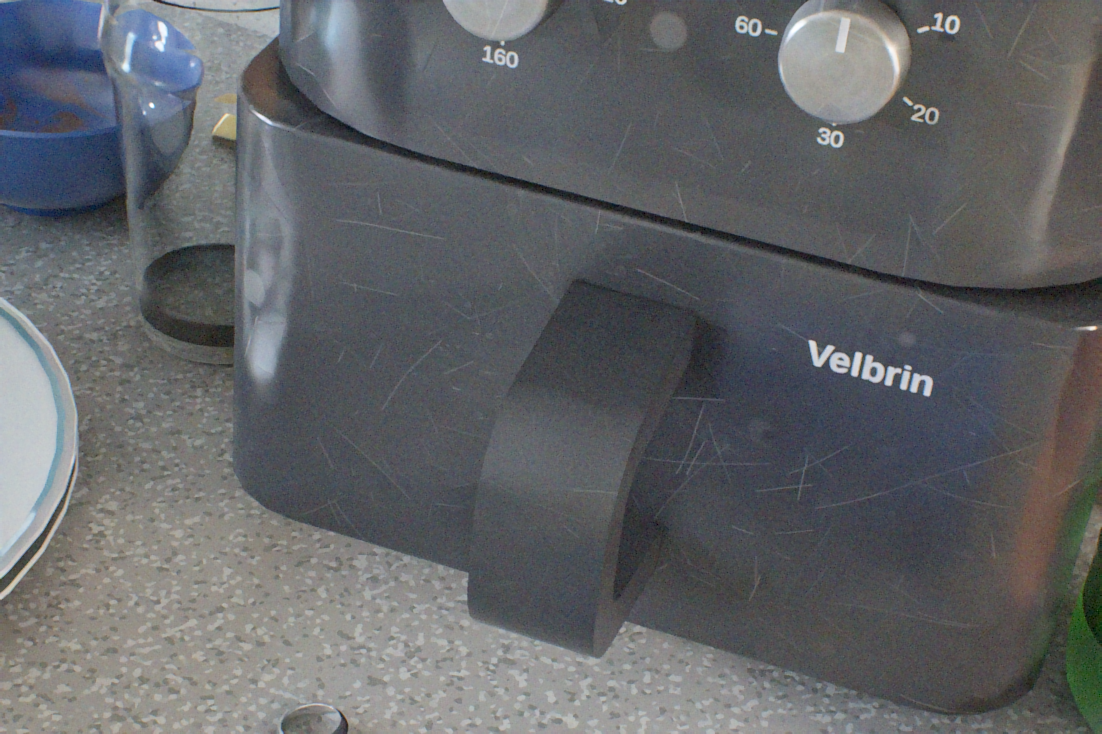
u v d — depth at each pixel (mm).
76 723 626
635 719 650
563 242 581
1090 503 598
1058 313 550
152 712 633
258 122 600
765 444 594
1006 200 536
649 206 566
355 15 571
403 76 571
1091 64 516
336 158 592
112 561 687
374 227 600
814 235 553
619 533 553
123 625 663
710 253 567
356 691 648
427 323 612
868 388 572
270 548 700
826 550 606
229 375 778
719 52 535
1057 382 556
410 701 647
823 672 630
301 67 601
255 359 646
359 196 596
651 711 653
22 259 829
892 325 560
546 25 547
